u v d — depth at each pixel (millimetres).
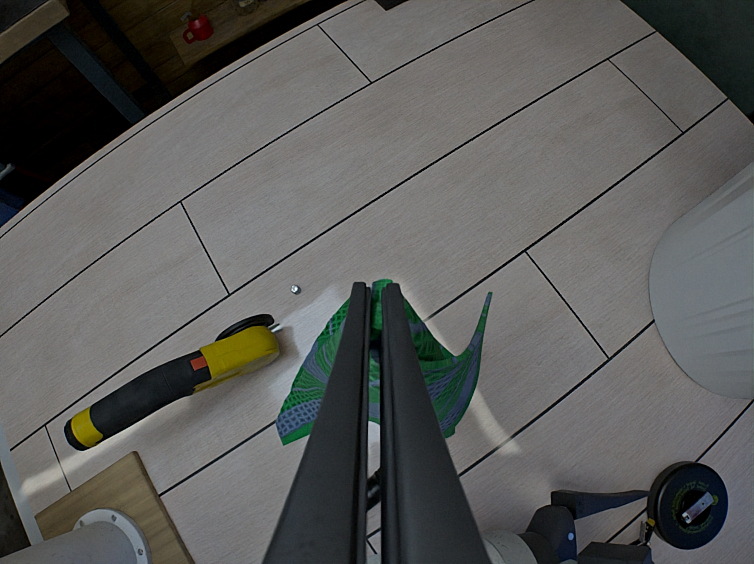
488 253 506
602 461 428
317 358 315
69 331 518
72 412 485
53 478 461
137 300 522
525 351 470
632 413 439
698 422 428
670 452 422
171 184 569
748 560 375
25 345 517
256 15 1244
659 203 508
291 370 483
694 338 394
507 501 425
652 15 636
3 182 981
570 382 456
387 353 77
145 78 1277
